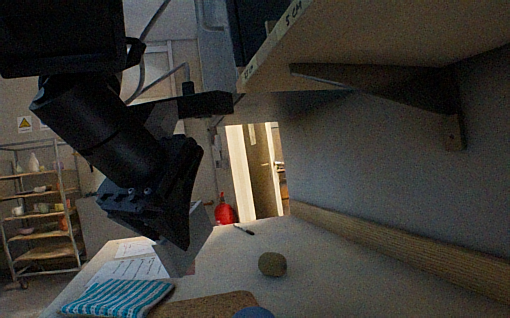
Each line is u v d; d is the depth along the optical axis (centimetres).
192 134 308.6
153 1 215.5
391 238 46.3
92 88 17.5
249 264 53.3
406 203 44.3
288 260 53.1
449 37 21.7
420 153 40.0
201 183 311.1
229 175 220.7
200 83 310.4
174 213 25.8
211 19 56.8
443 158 35.9
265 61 25.7
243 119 77.3
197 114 27.5
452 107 31.9
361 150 54.7
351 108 55.5
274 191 223.0
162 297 40.2
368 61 28.2
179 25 268.1
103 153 20.0
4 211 255.0
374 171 51.7
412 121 40.5
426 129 38.1
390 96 29.8
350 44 22.8
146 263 58.3
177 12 241.1
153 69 297.4
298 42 21.6
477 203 31.4
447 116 32.7
